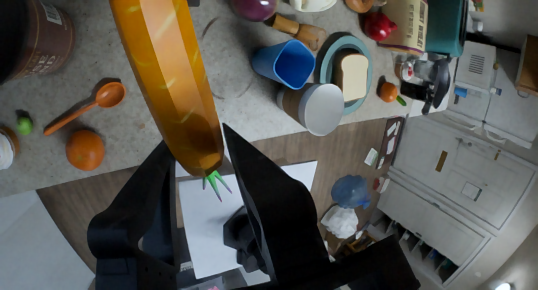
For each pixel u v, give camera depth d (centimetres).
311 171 66.3
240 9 24.1
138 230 6.0
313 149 188.1
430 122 233.2
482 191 177.6
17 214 47.4
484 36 89.5
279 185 7.4
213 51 29.3
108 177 100.4
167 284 6.9
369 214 351.0
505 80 91.9
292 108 33.6
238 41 30.7
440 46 43.8
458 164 206.2
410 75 55.9
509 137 97.7
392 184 313.8
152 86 5.8
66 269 72.8
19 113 14.8
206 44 28.2
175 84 6.0
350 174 244.5
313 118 38.5
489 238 166.9
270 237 6.5
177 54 5.4
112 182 102.9
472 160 187.7
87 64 19.4
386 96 53.9
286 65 33.4
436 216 244.4
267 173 8.4
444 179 227.3
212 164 10.6
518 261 110.2
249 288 5.6
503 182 151.5
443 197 229.2
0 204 38.3
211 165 10.6
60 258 70.6
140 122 27.5
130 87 24.6
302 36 32.0
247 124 38.4
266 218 6.2
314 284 5.6
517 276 95.6
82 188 91.5
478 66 85.5
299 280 5.9
